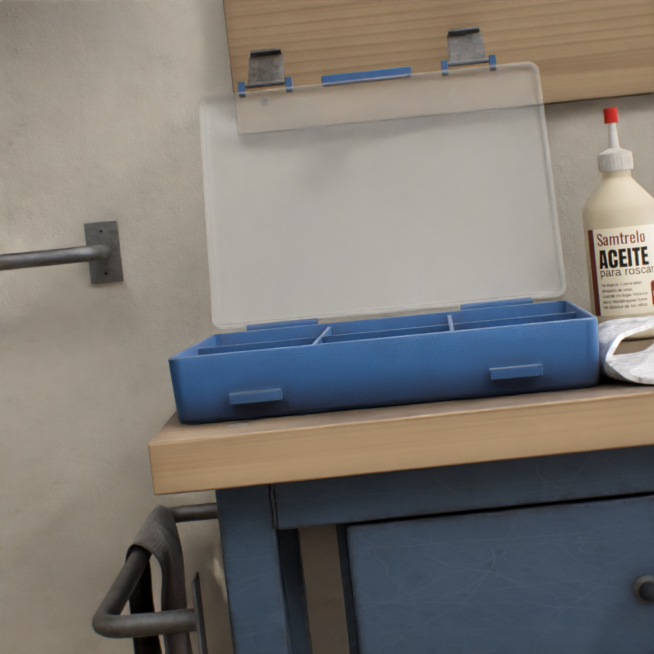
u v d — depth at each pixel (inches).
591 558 39.91
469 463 38.54
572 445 38.47
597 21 55.46
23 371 56.66
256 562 39.71
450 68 55.50
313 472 38.43
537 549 39.88
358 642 40.08
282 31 55.33
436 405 40.12
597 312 53.11
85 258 53.52
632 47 55.54
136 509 57.05
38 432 56.81
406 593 39.90
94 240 56.23
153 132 56.16
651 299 52.41
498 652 40.04
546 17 55.43
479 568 39.89
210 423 41.19
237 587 39.75
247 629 39.82
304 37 55.35
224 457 38.37
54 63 55.95
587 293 56.76
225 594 57.30
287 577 53.78
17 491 56.94
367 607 39.91
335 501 39.64
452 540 39.83
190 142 56.20
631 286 52.26
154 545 49.03
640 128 56.40
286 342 45.04
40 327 56.56
